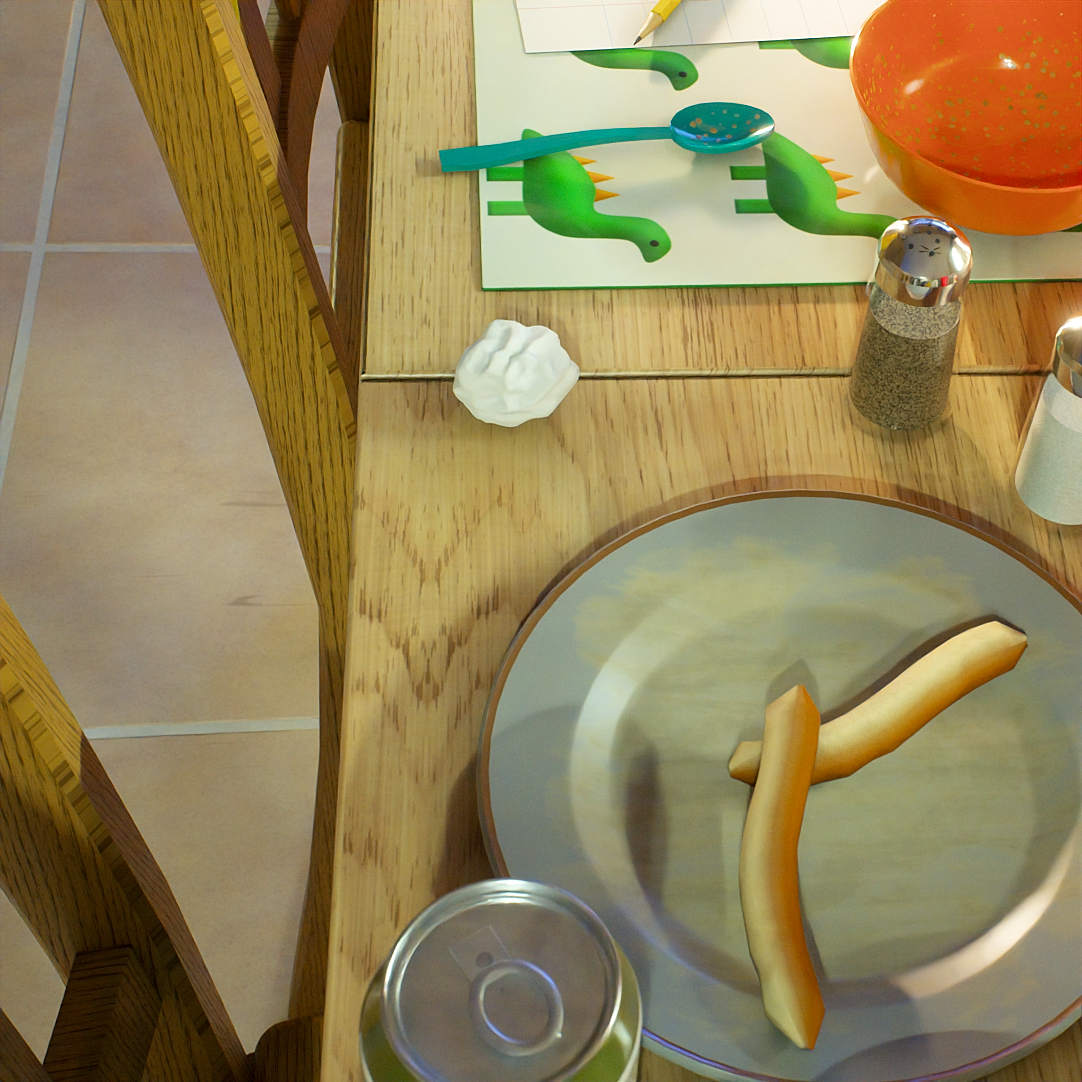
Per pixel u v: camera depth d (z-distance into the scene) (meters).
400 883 0.665
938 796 0.696
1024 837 0.690
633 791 0.686
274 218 0.897
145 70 0.834
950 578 0.742
